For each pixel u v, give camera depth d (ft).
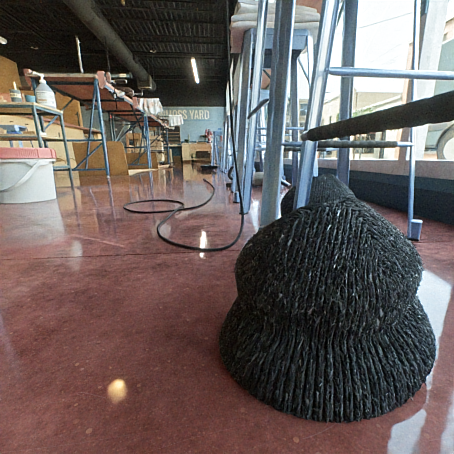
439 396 0.792
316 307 0.728
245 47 3.866
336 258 0.744
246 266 0.872
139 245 2.208
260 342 0.832
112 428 0.705
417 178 3.235
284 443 0.665
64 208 3.909
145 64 38.209
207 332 1.100
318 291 0.727
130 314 1.229
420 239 2.304
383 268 0.758
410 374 0.763
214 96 44.310
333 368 0.746
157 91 43.224
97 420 0.727
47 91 8.410
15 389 0.828
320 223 0.804
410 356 0.783
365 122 0.733
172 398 0.794
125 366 0.918
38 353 0.981
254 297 0.831
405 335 0.802
